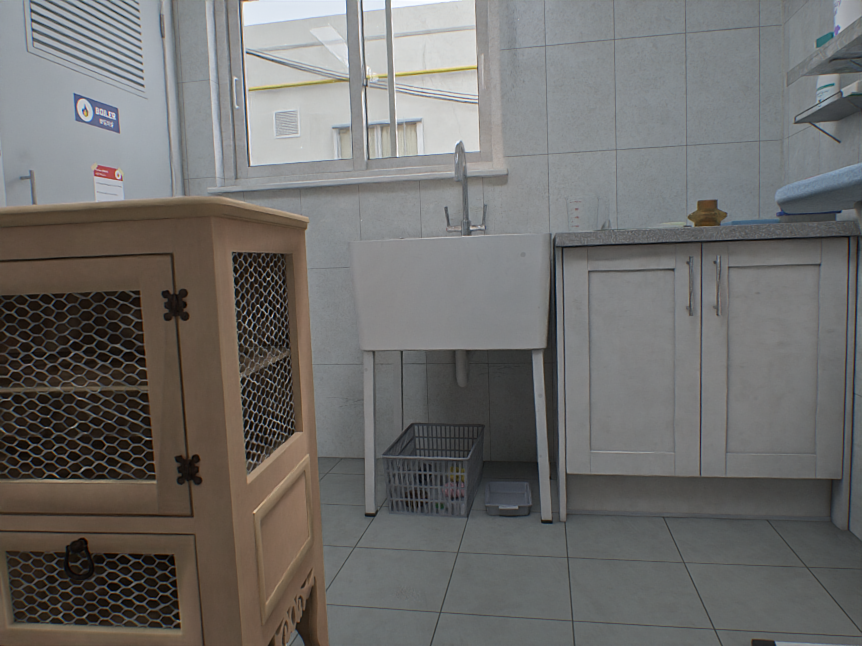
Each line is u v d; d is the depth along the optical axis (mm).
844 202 1090
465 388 2479
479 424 2303
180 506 807
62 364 1033
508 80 2332
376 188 2465
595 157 2302
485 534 1823
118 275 784
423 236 2450
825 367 1711
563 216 2344
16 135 1764
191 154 2595
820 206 1176
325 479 2346
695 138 2232
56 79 1916
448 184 2412
